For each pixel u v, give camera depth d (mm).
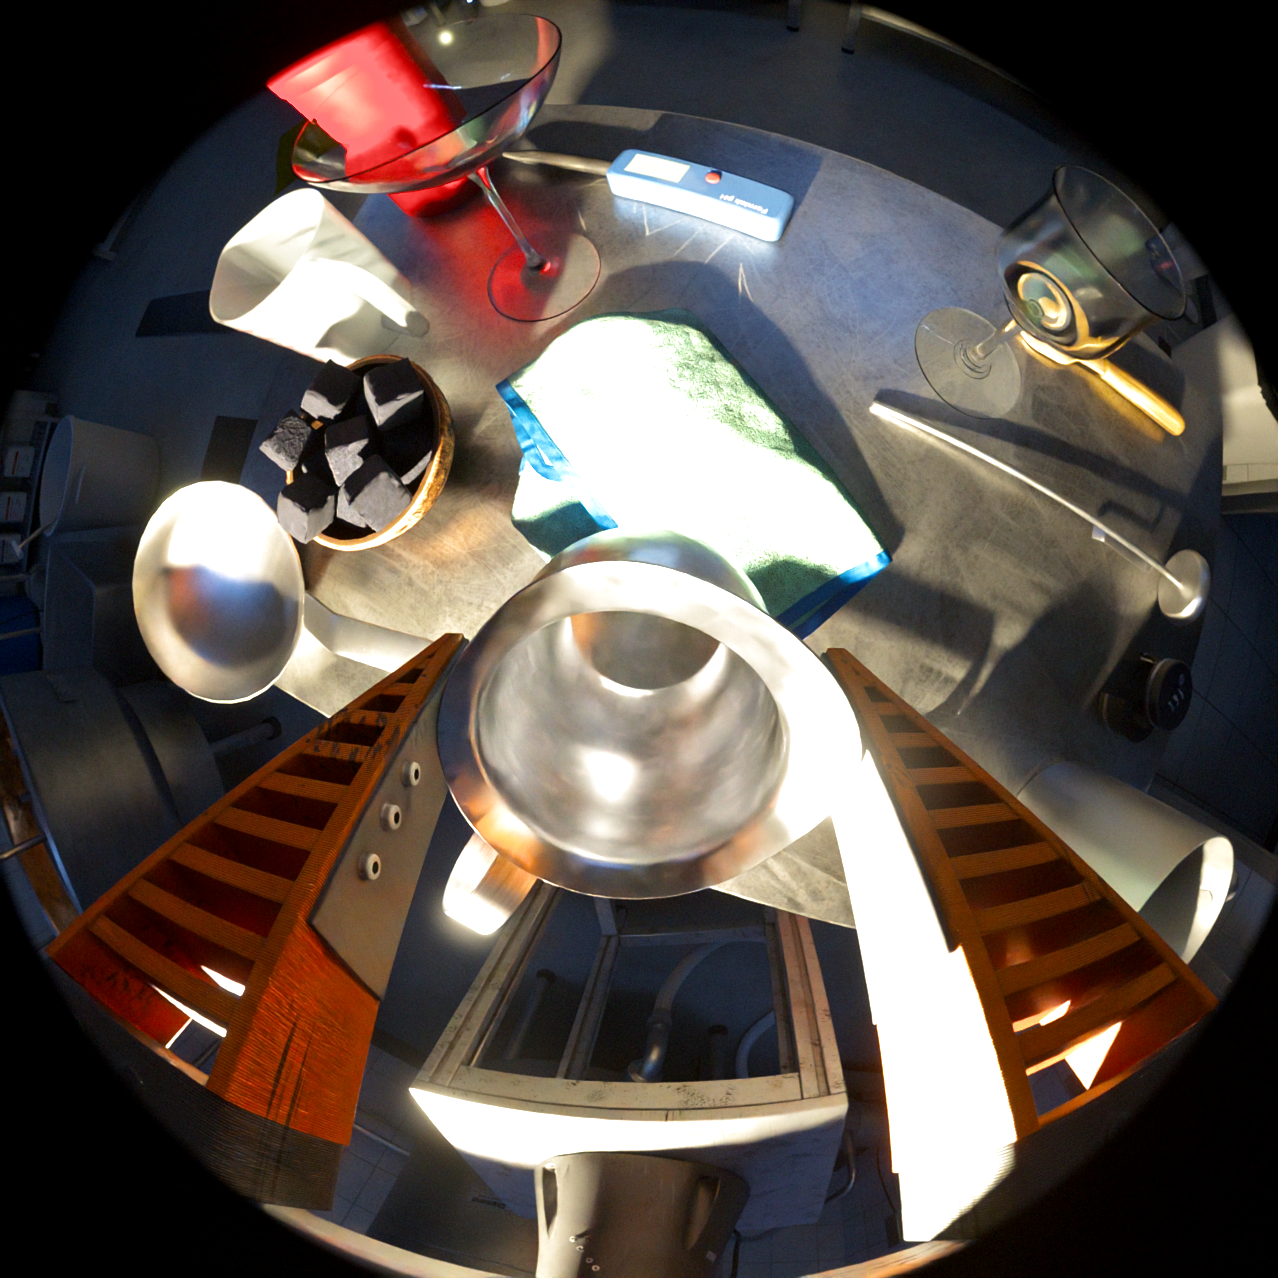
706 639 143
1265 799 949
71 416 831
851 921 299
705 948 1168
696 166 224
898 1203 877
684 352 246
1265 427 477
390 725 75
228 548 295
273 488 308
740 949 1264
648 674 148
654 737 142
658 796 122
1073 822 209
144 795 736
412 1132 1115
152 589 259
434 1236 423
